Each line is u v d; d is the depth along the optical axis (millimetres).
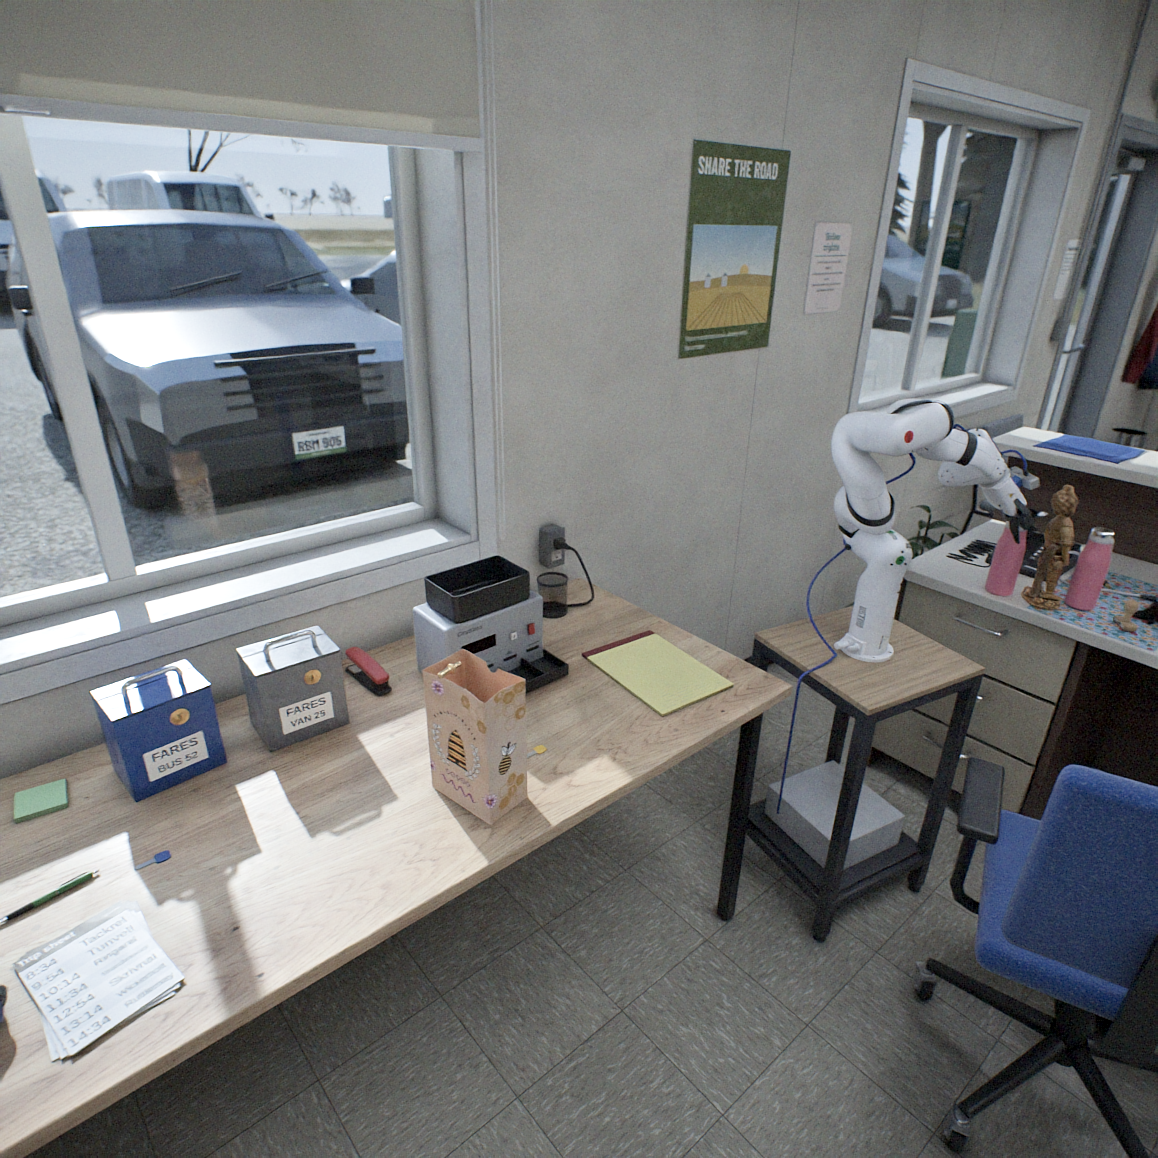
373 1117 1581
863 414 1648
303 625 1730
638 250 2006
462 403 1821
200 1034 974
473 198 1648
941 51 2583
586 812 1368
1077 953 1259
